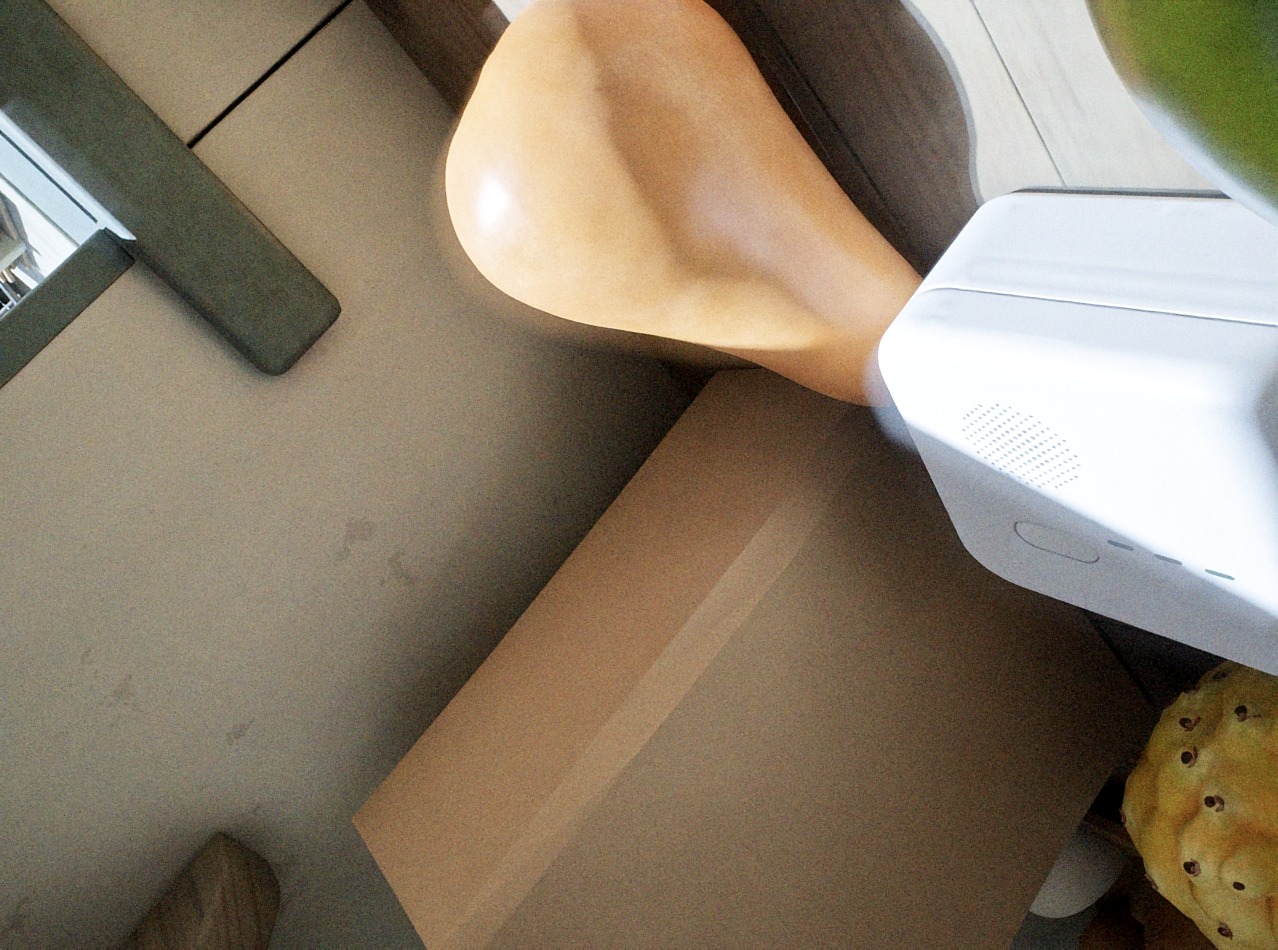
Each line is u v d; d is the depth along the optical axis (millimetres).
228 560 293
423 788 264
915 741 265
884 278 204
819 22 186
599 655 251
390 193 305
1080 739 298
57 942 280
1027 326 160
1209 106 76
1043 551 199
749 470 266
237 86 280
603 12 172
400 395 314
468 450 328
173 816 293
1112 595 195
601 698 236
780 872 245
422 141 309
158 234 263
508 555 340
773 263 193
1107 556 185
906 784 265
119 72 264
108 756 282
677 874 231
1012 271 170
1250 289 142
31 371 262
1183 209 159
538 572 347
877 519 253
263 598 299
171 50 270
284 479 299
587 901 221
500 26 256
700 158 176
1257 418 133
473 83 289
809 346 206
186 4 271
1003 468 184
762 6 192
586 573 290
